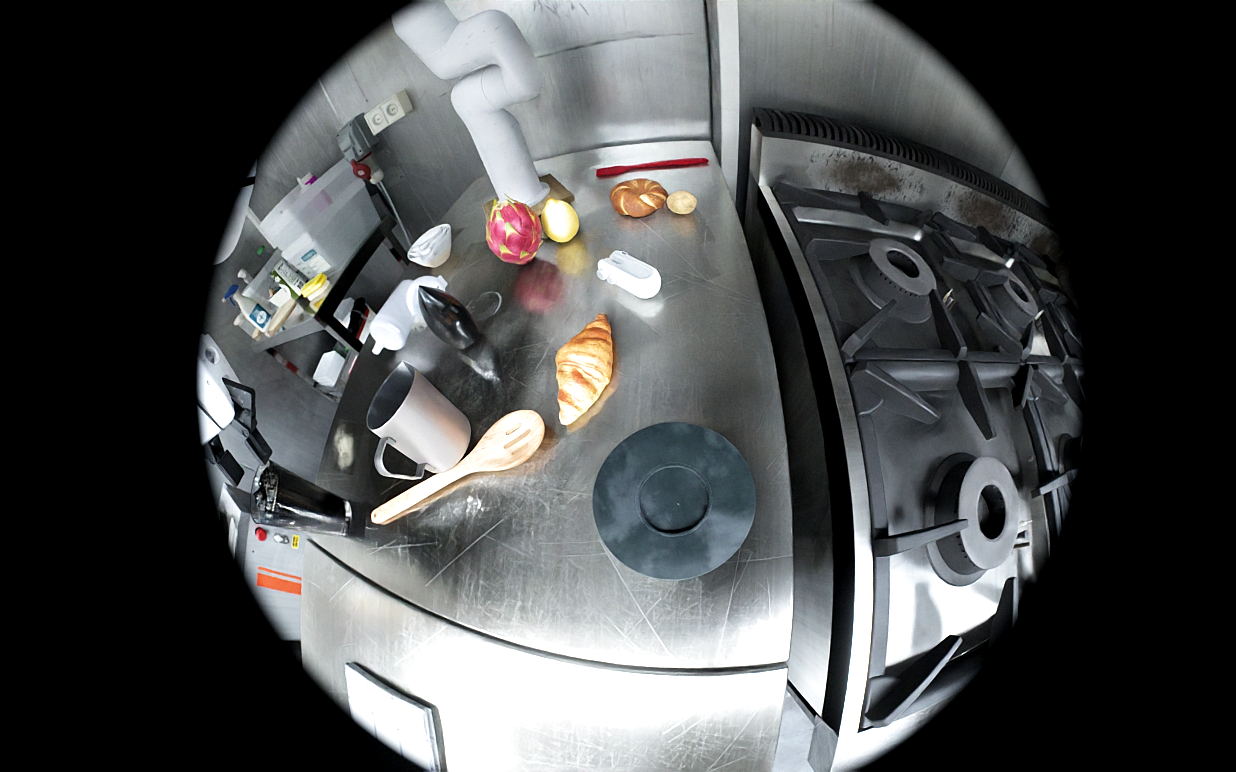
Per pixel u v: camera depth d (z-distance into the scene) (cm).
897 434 30.2
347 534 28.6
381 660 19.7
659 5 36.5
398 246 92.8
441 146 67.2
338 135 46.4
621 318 39.7
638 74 54.3
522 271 47.6
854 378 28.8
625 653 21.6
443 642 22.0
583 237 49.8
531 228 41.3
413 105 52.0
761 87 43.4
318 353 121.1
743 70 40.7
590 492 29.7
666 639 22.0
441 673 19.9
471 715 17.3
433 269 53.9
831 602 23.0
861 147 37.1
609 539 26.2
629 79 55.7
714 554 24.5
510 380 37.3
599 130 69.5
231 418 13.3
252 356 74.4
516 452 32.2
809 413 36.0
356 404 39.7
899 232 47.2
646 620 23.1
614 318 39.8
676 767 14.1
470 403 36.5
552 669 20.9
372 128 50.8
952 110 30.1
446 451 28.9
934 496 25.1
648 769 14.1
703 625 22.2
